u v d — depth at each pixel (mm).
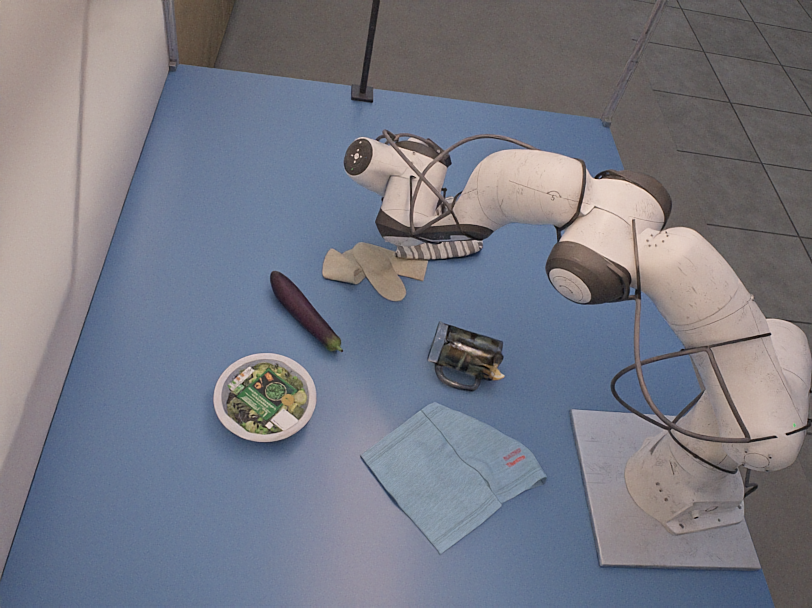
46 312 1082
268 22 3378
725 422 937
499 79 3390
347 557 1087
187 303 1347
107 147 1328
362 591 1058
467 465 1211
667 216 968
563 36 3776
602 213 938
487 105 1945
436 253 1523
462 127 1859
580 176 942
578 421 1304
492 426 1283
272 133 1714
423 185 1192
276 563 1064
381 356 1342
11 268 935
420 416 1260
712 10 4327
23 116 927
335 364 1313
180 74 1806
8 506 994
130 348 1262
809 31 4379
